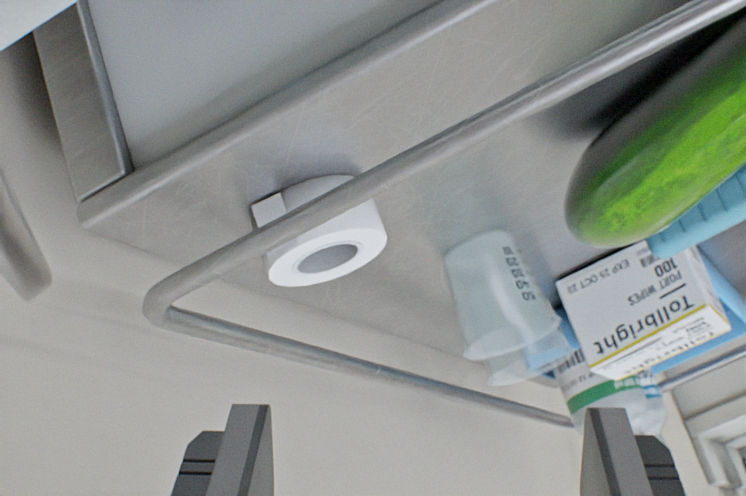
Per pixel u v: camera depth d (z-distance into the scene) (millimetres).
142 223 490
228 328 524
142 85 490
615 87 519
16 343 466
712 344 941
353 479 683
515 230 641
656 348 737
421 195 558
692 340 745
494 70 469
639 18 469
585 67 408
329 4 460
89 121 487
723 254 820
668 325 707
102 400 501
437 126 498
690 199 520
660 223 534
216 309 627
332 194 439
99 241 554
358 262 535
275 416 633
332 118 462
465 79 469
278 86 463
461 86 473
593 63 407
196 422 560
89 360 505
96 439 485
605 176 529
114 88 496
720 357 968
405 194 551
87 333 513
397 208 563
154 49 491
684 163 503
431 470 795
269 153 472
